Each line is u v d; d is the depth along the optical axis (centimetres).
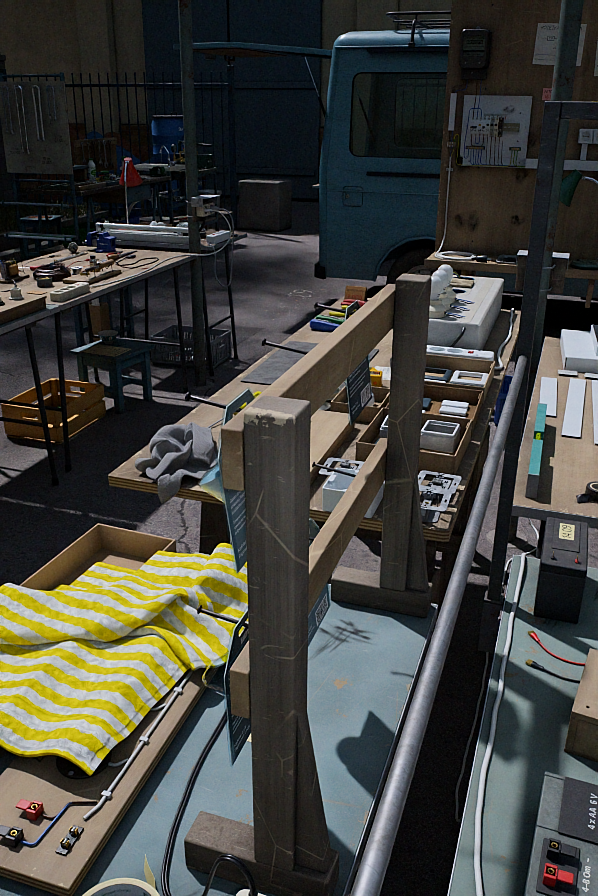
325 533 88.7
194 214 398.8
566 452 168.3
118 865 79.8
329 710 100.7
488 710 100.9
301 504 60.8
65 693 97.1
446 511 128.8
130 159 453.4
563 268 251.9
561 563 115.5
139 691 96.5
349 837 83.2
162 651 103.0
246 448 58.5
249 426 57.7
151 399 421.3
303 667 68.0
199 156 862.2
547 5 338.4
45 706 94.7
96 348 403.4
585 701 93.4
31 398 386.9
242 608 115.6
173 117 892.6
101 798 84.8
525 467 161.2
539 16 340.9
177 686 101.4
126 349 401.9
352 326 85.1
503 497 115.4
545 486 153.3
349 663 109.2
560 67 226.0
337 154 534.5
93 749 86.7
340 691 104.0
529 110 355.9
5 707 92.9
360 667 108.5
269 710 67.6
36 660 102.7
